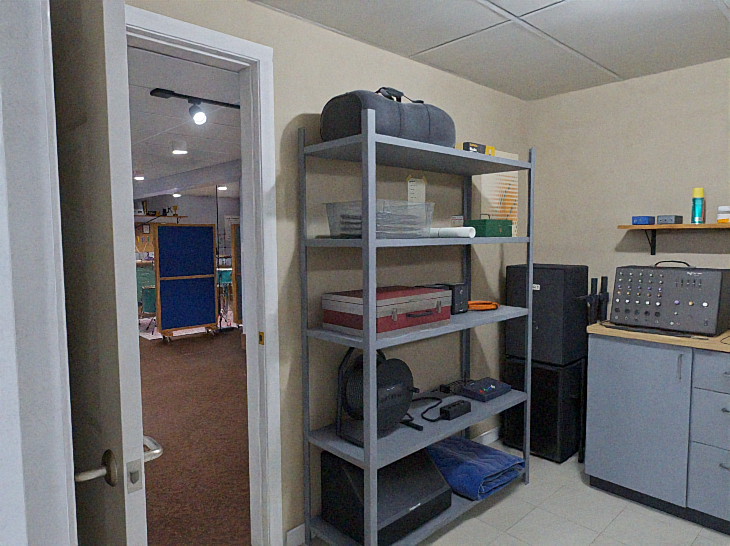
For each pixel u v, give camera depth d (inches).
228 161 230.48
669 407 89.70
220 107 133.99
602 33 86.46
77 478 33.27
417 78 99.97
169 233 247.45
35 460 19.47
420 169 99.61
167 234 246.82
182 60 97.94
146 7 63.56
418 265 103.05
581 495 99.98
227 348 232.84
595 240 119.56
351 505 78.29
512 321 119.42
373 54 91.31
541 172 128.65
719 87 99.94
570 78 111.50
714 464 85.10
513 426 121.03
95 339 36.59
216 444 125.74
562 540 85.40
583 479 106.48
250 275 79.95
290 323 81.48
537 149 129.10
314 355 85.27
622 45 92.06
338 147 73.88
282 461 81.74
